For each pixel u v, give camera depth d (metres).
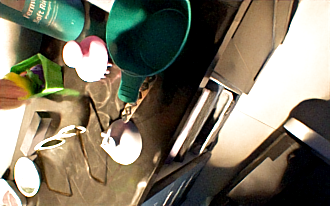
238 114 1.026
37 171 0.484
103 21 0.381
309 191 0.769
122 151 0.355
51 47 0.457
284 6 0.535
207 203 0.990
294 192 0.791
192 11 0.300
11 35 0.428
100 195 0.418
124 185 0.386
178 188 0.786
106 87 0.389
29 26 0.352
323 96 0.863
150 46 0.332
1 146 0.536
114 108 0.384
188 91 0.312
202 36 0.296
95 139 0.413
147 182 0.361
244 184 0.856
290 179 0.776
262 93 0.968
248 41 0.466
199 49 0.299
